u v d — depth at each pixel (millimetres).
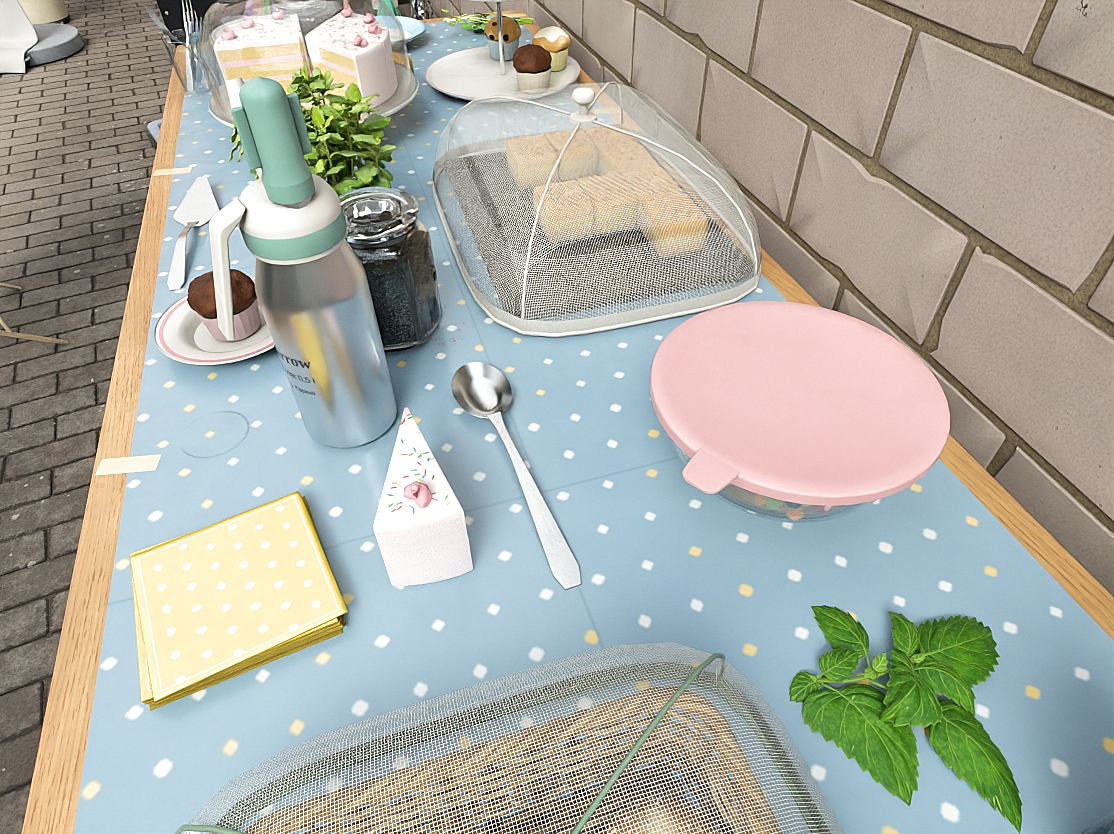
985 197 566
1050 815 403
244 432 630
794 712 446
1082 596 503
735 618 493
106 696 459
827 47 702
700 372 539
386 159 811
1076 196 495
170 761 429
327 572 506
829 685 458
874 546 535
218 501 574
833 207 747
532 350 707
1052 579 512
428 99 1186
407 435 519
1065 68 483
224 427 634
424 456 505
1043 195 519
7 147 2893
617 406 648
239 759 430
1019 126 524
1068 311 521
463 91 1167
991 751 417
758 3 794
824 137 740
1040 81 504
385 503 474
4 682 1261
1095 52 462
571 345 712
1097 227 486
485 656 475
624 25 1142
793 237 833
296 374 554
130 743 437
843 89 694
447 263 823
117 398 664
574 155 933
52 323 2024
